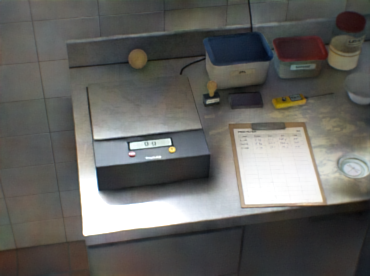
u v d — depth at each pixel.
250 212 1.761
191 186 1.823
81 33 2.133
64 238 2.786
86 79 2.146
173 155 1.768
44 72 2.209
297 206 1.779
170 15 2.147
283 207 1.776
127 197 1.789
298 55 2.125
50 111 2.322
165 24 2.167
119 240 1.734
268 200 1.786
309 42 2.178
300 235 1.897
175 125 1.834
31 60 2.168
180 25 2.180
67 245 2.795
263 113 2.046
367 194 1.816
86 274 2.693
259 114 2.042
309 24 2.243
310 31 2.263
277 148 1.930
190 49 2.224
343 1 2.232
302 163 1.888
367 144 1.957
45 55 2.164
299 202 1.783
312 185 1.828
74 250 2.776
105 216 1.741
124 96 1.918
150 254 1.832
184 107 1.889
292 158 1.902
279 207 1.776
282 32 2.245
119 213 1.749
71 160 2.496
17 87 2.229
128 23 2.139
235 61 2.044
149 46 2.187
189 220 1.737
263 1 2.175
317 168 1.877
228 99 2.090
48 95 2.274
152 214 1.749
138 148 1.782
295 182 1.835
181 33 2.175
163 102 1.903
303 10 2.227
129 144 1.793
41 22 2.080
